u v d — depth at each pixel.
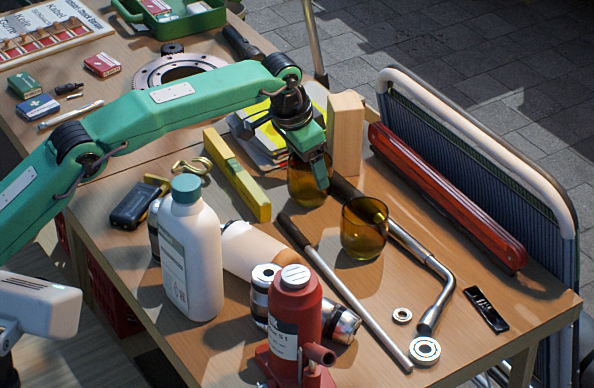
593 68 3.553
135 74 2.012
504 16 3.839
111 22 2.233
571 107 3.352
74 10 2.258
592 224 2.876
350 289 1.577
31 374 1.645
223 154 1.784
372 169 1.821
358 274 1.604
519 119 3.289
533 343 1.545
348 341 1.459
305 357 1.376
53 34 2.167
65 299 0.888
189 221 1.397
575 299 1.565
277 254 1.526
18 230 1.411
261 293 1.443
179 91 1.467
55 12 2.251
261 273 1.447
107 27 2.198
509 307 1.550
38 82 2.003
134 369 1.658
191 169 1.802
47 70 2.072
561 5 3.924
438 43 3.668
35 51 2.112
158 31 2.150
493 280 1.597
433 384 1.434
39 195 1.396
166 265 1.489
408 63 3.553
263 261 1.524
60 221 2.424
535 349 1.675
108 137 1.408
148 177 1.765
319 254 1.640
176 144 1.873
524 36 3.722
